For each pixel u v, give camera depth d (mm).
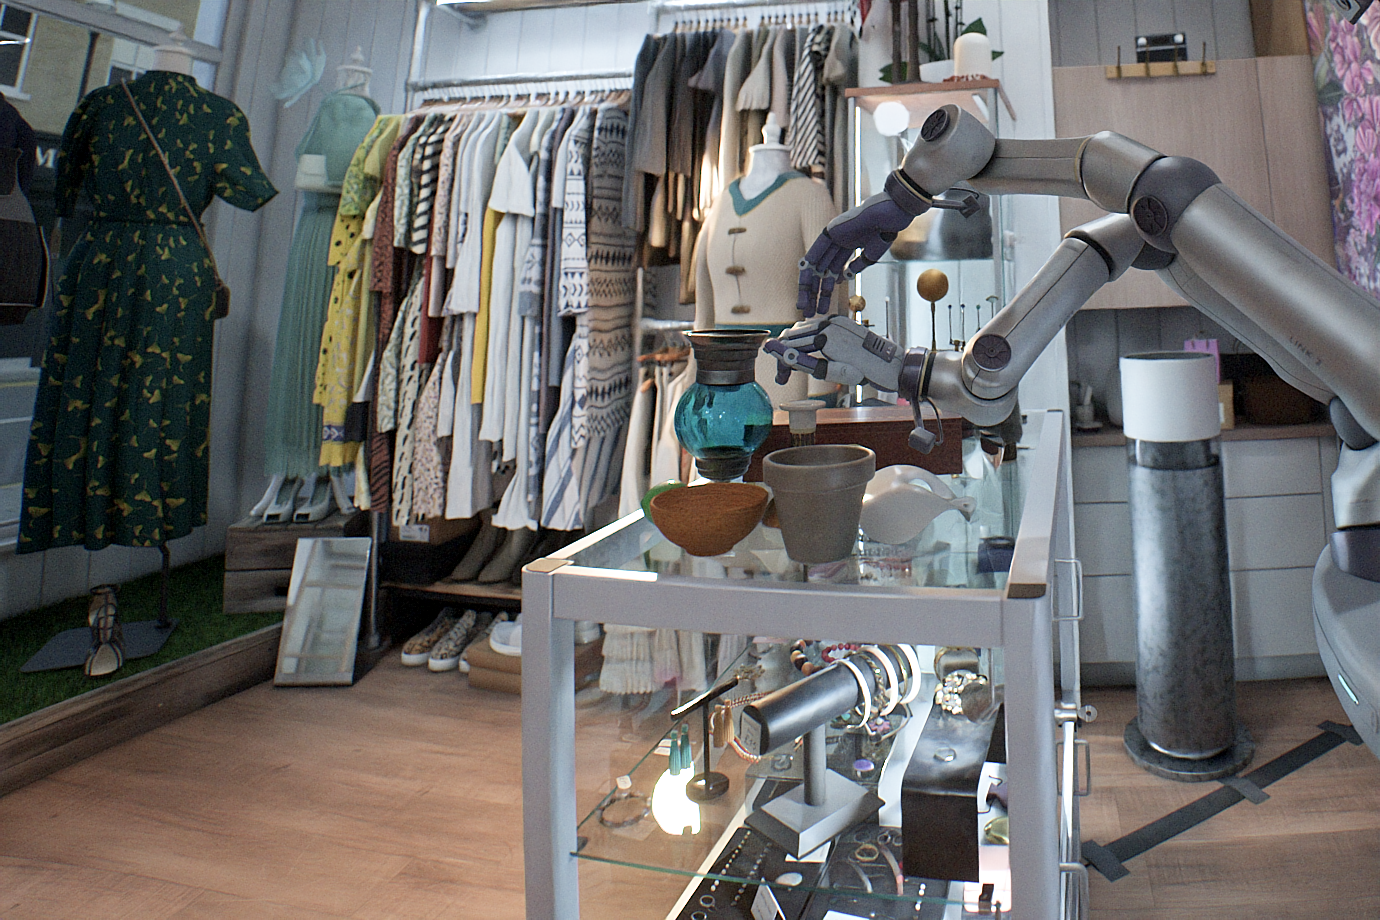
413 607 2368
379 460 2111
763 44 2327
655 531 907
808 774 728
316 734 1718
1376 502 852
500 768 1658
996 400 870
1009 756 607
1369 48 1852
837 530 732
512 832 1434
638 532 871
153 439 1862
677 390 2139
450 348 2230
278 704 1836
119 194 1951
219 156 2150
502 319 2171
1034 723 611
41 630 1833
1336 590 796
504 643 2043
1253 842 1393
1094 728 1863
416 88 2617
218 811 1387
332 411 2120
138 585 2211
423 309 2198
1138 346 2554
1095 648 2051
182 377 1963
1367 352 603
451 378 2161
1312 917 1179
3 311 1496
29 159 1732
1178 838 1426
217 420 2633
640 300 2394
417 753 1687
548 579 691
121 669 1657
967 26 2154
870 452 790
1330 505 2083
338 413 2120
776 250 1792
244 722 1730
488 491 2170
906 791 655
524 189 2230
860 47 2348
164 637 1850
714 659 2076
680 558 1976
